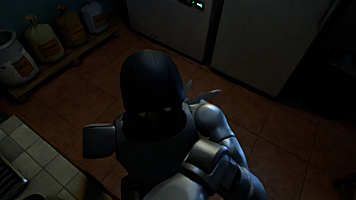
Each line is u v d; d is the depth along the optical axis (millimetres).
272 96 1964
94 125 480
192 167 275
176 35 2151
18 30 1869
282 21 1442
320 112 1897
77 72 2092
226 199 372
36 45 1816
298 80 2164
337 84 1644
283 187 1489
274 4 1400
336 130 1807
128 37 2483
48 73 1920
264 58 1710
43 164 659
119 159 485
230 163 320
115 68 2152
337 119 1880
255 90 2051
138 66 337
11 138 709
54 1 2021
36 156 674
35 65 1867
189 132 496
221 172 282
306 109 1933
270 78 1804
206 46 2070
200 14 1819
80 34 2092
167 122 422
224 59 1957
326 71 1652
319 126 1824
